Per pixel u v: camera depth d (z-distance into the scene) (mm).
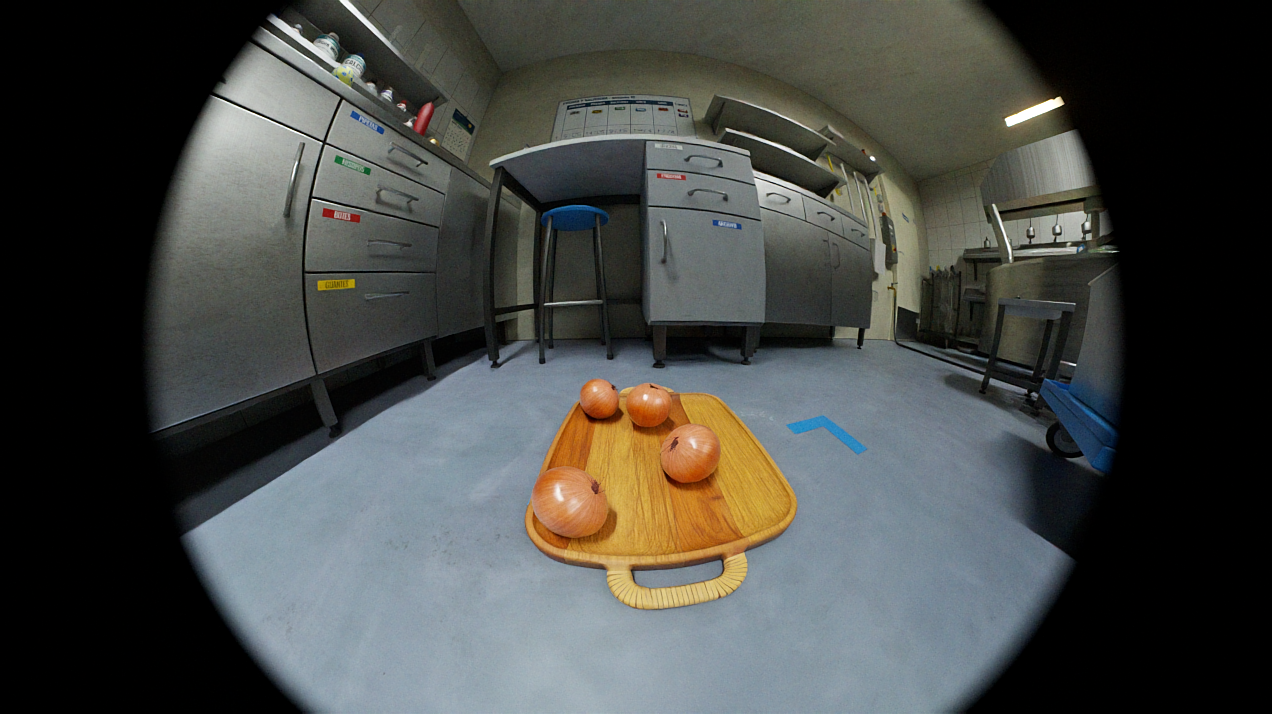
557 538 162
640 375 711
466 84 459
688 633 64
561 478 172
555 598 96
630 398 372
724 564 124
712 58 690
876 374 535
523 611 73
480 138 923
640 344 1164
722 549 137
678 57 716
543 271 782
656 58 732
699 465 223
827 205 728
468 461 267
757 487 224
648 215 634
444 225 533
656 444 348
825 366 704
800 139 797
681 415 440
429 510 144
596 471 283
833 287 838
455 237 618
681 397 508
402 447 234
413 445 253
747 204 614
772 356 890
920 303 1232
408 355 831
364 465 141
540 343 821
